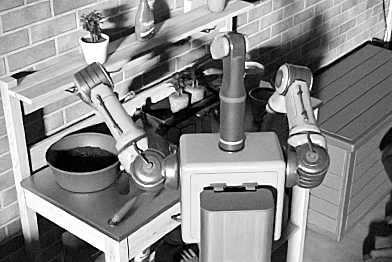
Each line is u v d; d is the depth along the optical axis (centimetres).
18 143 225.6
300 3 353.7
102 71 181.1
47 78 222.2
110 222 212.2
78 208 218.3
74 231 223.7
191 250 296.1
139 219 213.6
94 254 252.6
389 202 374.5
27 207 238.4
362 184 342.8
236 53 158.0
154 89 273.0
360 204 350.0
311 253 336.7
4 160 233.4
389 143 353.8
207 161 167.2
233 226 161.1
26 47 224.9
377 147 343.2
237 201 162.0
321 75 377.5
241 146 171.7
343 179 326.3
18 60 224.1
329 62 402.4
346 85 366.9
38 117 238.9
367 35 431.5
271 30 340.3
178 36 254.8
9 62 221.6
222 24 294.6
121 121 177.2
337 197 332.5
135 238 215.8
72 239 243.6
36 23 224.9
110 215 215.2
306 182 178.3
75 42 240.9
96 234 215.7
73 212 216.6
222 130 169.3
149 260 246.7
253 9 321.6
